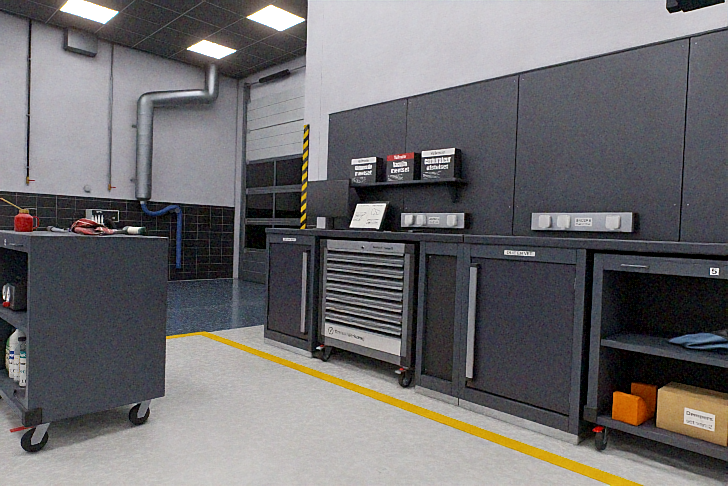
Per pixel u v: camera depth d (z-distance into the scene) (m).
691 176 2.562
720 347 2.041
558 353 2.402
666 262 2.080
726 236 2.456
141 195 7.922
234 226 9.451
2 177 6.820
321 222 4.701
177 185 8.621
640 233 2.731
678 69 2.607
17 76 6.893
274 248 4.100
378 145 4.148
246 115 9.051
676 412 2.113
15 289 2.444
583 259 2.309
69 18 6.878
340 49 4.526
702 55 2.532
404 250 3.098
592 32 2.941
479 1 3.491
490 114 3.398
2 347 2.668
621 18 2.827
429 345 2.979
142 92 8.125
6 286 2.523
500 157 3.342
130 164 8.038
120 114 7.893
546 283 2.447
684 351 2.073
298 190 7.943
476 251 2.718
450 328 2.872
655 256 2.111
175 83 8.517
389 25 4.098
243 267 9.101
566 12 3.052
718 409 2.002
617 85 2.820
